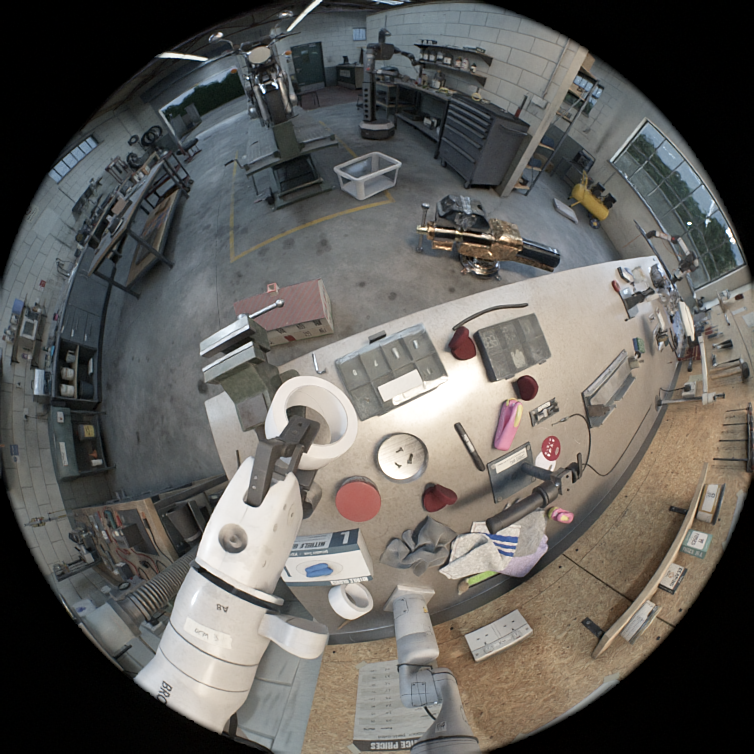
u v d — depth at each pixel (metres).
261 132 1.104
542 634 0.148
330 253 1.515
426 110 1.482
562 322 0.511
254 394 0.371
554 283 0.530
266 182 1.682
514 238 1.072
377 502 0.395
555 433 0.467
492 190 1.688
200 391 1.363
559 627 0.137
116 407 1.315
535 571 0.368
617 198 1.134
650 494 0.242
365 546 0.418
